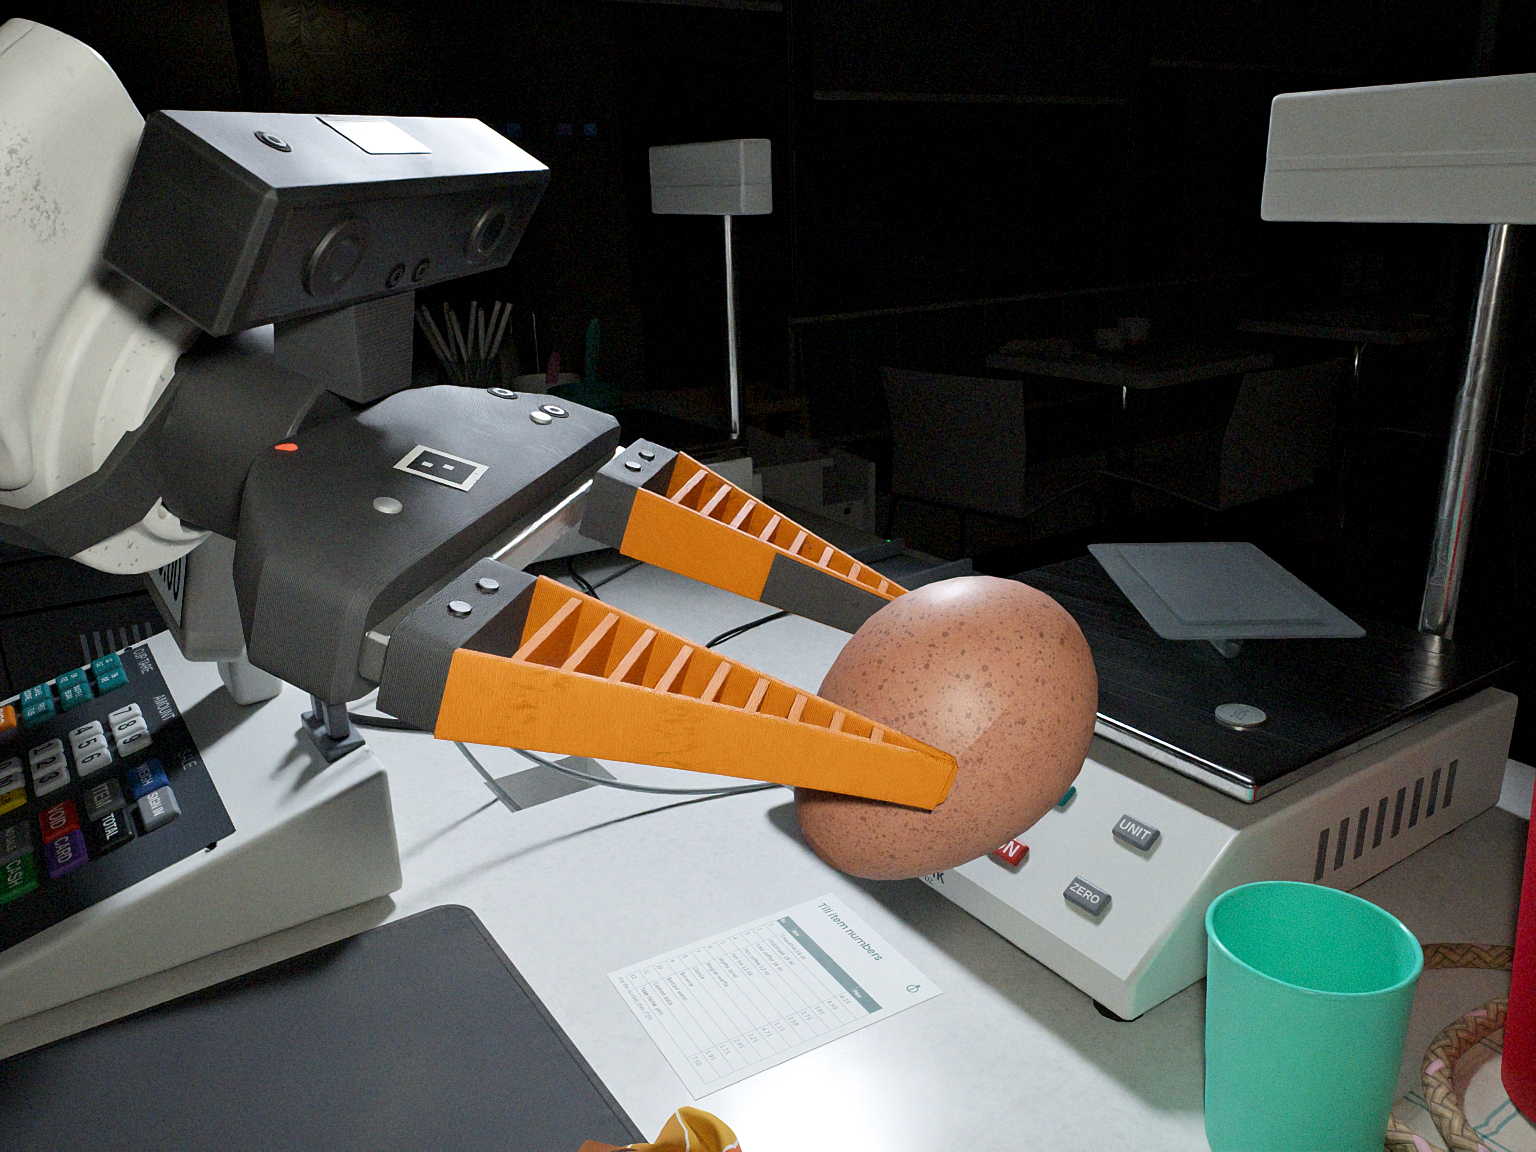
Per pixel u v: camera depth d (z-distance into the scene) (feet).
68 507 0.817
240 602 0.757
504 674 0.691
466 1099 1.666
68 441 0.813
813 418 12.363
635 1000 1.875
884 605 0.975
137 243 0.668
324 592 0.686
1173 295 15.252
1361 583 12.247
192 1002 1.883
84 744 2.396
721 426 8.169
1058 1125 1.607
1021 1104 1.645
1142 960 1.706
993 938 2.005
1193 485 10.455
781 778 0.758
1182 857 1.783
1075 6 13.464
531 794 2.657
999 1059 1.730
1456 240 19.543
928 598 0.849
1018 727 0.792
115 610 2.994
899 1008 1.840
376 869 2.105
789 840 2.321
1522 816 2.336
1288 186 2.368
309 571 0.690
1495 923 2.009
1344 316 13.358
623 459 1.042
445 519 0.786
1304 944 1.591
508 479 0.879
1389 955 1.498
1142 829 1.839
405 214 0.796
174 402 0.847
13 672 2.908
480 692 0.693
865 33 11.985
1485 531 13.864
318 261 0.718
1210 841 1.777
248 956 2.011
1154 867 1.795
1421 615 2.347
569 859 2.276
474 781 2.587
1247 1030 1.434
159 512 0.907
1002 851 1.945
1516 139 2.013
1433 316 13.166
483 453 0.908
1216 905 1.537
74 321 0.792
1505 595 11.795
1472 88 2.054
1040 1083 1.682
